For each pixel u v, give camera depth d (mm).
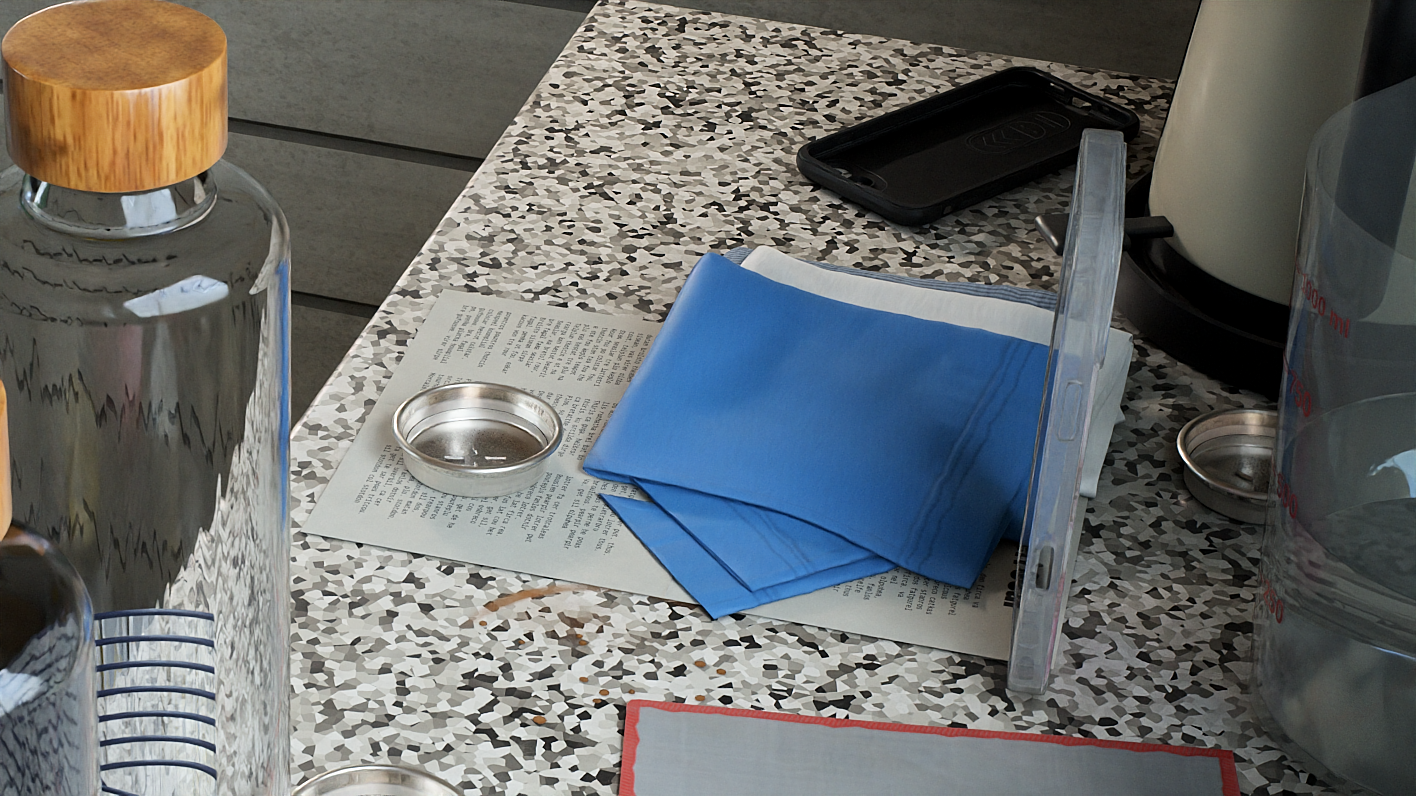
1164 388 1120
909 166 1270
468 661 981
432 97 1927
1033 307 1116
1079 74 1348
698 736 943
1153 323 1143
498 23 1884
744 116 1315
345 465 1079
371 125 1953
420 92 1928
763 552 1019
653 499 1052
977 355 1081
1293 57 1074
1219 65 1107
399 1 1902
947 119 1307
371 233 1994
